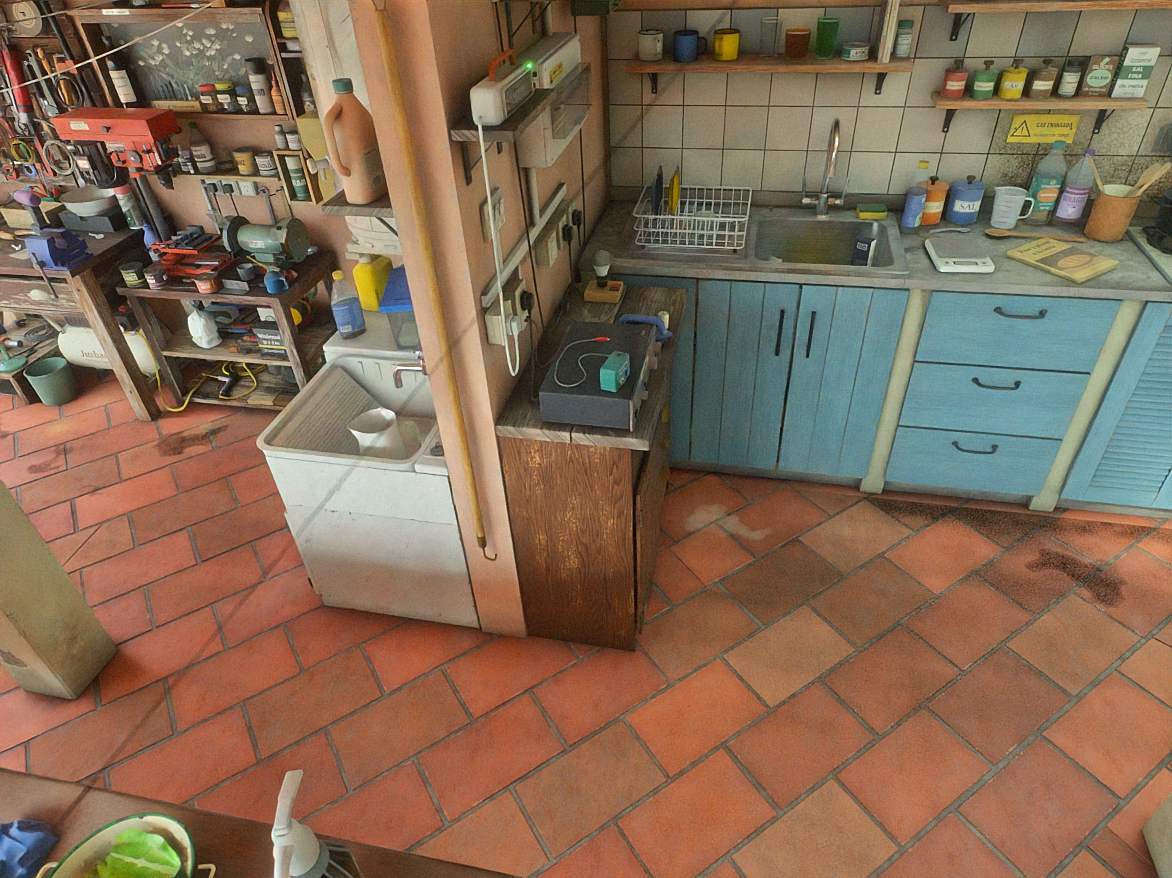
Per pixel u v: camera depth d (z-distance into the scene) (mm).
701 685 2229
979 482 2701
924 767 2004
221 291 3076
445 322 1684
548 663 2312
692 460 2917
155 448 3283
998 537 2651
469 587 2310
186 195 3369
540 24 1948
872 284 2331
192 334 3353
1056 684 2187
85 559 2760
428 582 2338
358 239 2371
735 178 2807
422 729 2154
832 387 2592
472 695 2234
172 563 2724
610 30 2595
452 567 2268
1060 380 2403
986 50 2403
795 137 2677
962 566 2551
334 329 3461
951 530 2687
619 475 1902
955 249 2387
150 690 2300
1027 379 2424
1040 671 2222
